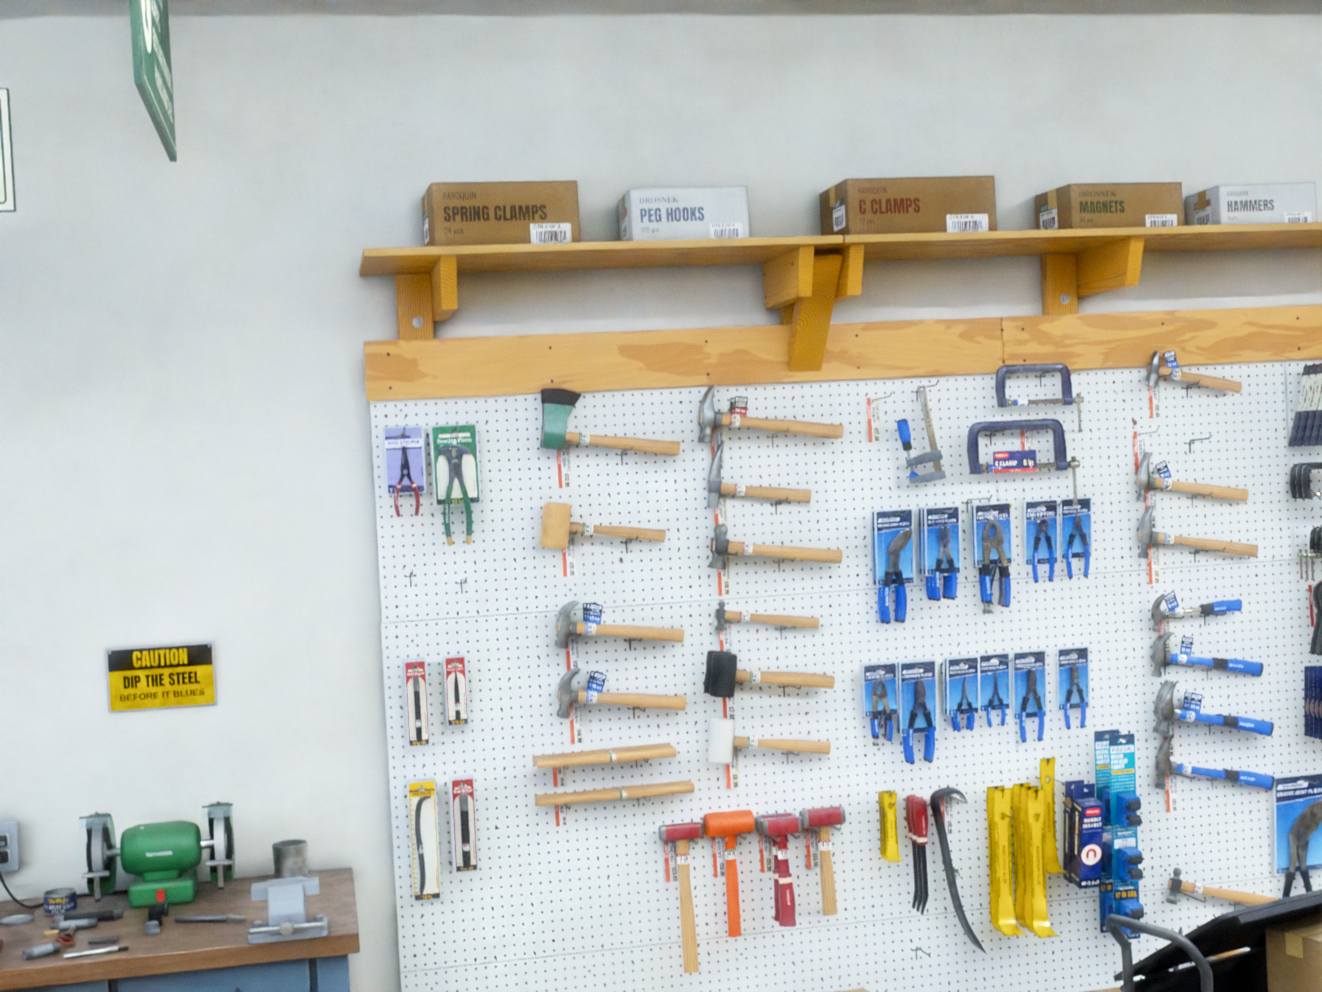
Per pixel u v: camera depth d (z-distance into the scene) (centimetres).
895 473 460.9
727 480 451.8
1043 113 473.5
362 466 438.1
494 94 443.7
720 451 447.1
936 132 467.4
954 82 468.3
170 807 429.7
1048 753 470.5
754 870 454.4
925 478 457.4
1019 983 474.7
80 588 424.9
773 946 456.2
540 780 443.0
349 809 438.4
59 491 423.7
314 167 434.9
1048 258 470.0
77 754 425.2
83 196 424.0
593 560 445.0
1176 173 481.5
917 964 463.7
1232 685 481.1
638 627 436.9
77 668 425.0
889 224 437.7
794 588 456.3
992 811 462.8
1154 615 471.7
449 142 441.6
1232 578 480.7
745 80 456.8
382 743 439.9
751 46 457.0
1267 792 483.6
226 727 432.2
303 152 434.4
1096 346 469.8
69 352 423.8
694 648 450.6
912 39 465.8
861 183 436.1
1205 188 483.2
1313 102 489.5
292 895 368.3
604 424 445.2
